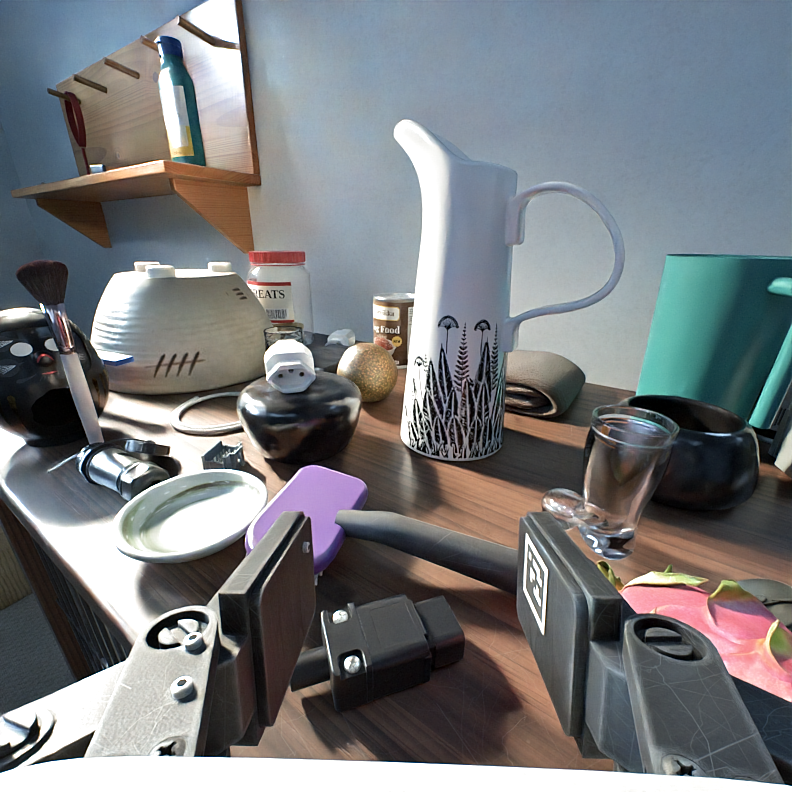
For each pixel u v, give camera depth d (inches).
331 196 30.36
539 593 3.50
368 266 30.44
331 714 6.83
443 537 9.05
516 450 15.53
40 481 13.27
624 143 19.38
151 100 37.97
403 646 6.95
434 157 11.95
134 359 20.08
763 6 15.62
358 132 27.37
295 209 32.85
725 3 16.15
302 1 26.69
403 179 26.56
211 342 20.92
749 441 11.41
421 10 22.69
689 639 2.48
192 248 43.06
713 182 18.01
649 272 20.43
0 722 2.16
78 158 49.82
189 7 32.55
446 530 9.26
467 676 7.44
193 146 30.21
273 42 29.01
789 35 15.48
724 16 16.27
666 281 15.12
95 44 41.51
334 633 7.13
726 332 13.73
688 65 17.30
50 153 55.51
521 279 24.21
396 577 9.62
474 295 12.67
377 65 25.14
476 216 11.92
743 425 11.91
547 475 13.88
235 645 2.73
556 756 6.30
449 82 23.04
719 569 9.94
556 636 3.13
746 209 17.67
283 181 32.65
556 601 3.12
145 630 2.58
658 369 15.77
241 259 38.89
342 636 7.08
